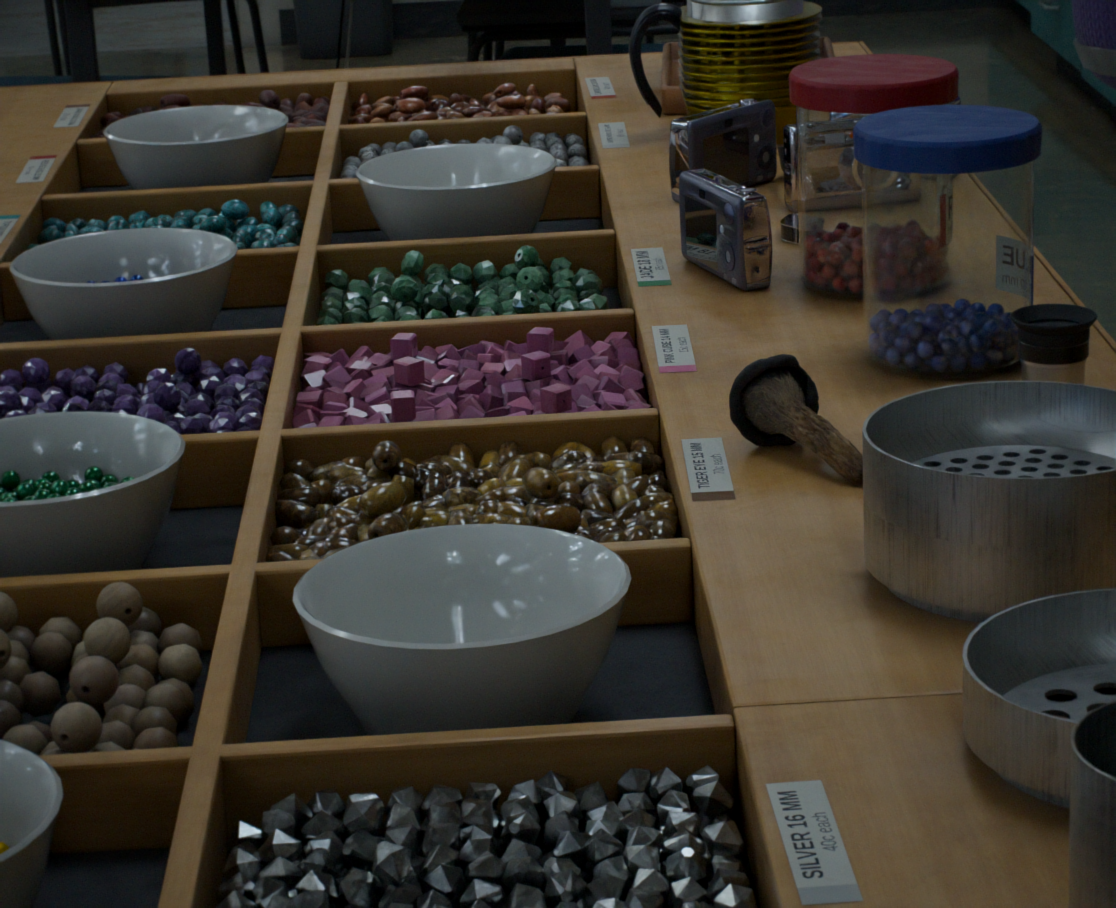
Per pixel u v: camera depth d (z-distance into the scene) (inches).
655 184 74.48
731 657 42.82
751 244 63.11
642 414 55.14
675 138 71.66
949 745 39.37
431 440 55.06
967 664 38.52
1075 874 31.47
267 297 69.81
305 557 48.81
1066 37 257.27
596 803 39.92
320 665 47.20
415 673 41.55
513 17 210.96
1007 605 43.16
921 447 46.98
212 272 64.17
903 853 36.23
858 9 311.38
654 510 50.71
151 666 45.52
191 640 46.27
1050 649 40.90
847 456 50.29
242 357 62.31
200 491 55.17
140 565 51.08
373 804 38.69
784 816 37.41
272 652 47.86
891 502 43.99
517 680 41.77
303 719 45.04
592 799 39.93
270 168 80.03
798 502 49.53
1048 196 223.67
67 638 46.99
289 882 38.02
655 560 47.86
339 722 44.86
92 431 53.33
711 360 58.32
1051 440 47.21
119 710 43.53
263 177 79.89
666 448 53.57
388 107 89.57
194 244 67.45
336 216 77.08
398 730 42.63
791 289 63.50
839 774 38.62
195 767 39.89
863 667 42.21
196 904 36.26
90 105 89.14
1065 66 270.86
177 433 51.81
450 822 39.27
